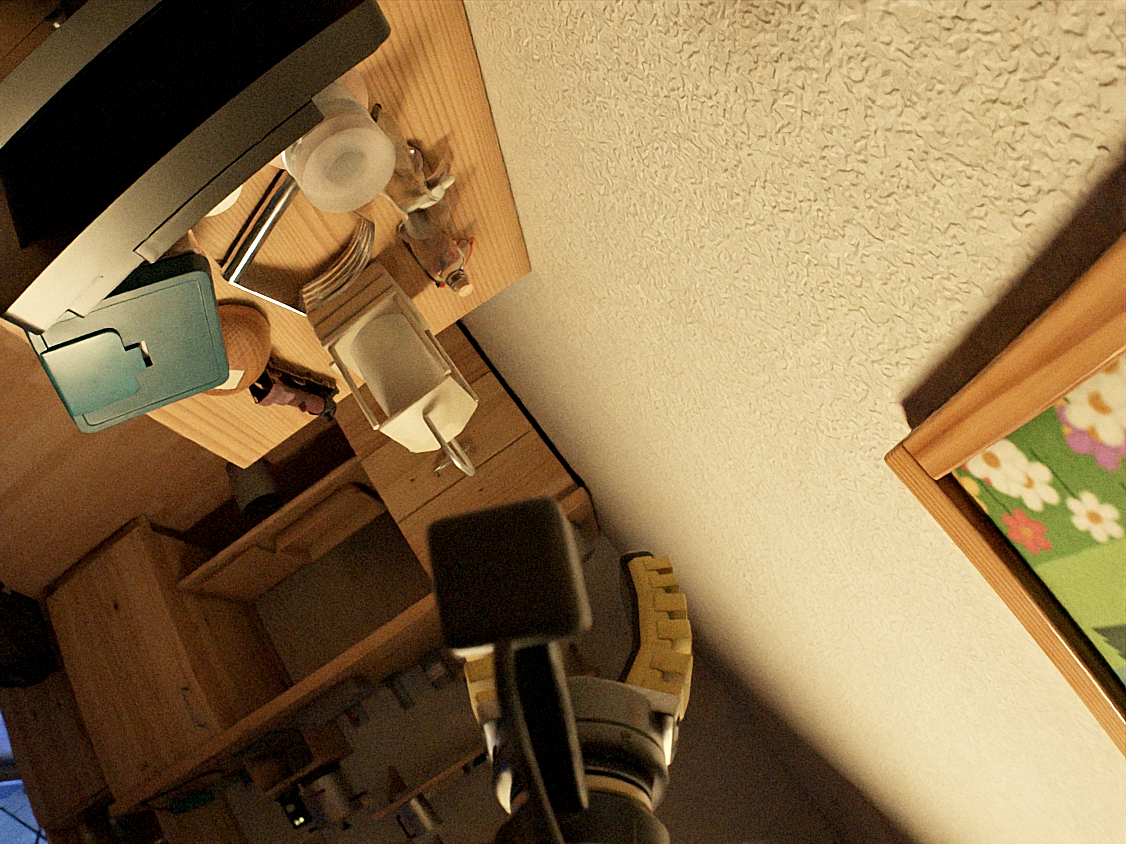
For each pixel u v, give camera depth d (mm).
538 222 644
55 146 176
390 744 2080
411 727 2100
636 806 139
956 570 325
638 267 488
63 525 1728
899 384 283
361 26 186
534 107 462
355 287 590
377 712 2131
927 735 517
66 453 1539
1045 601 233
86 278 187
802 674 841
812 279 298
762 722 1661
